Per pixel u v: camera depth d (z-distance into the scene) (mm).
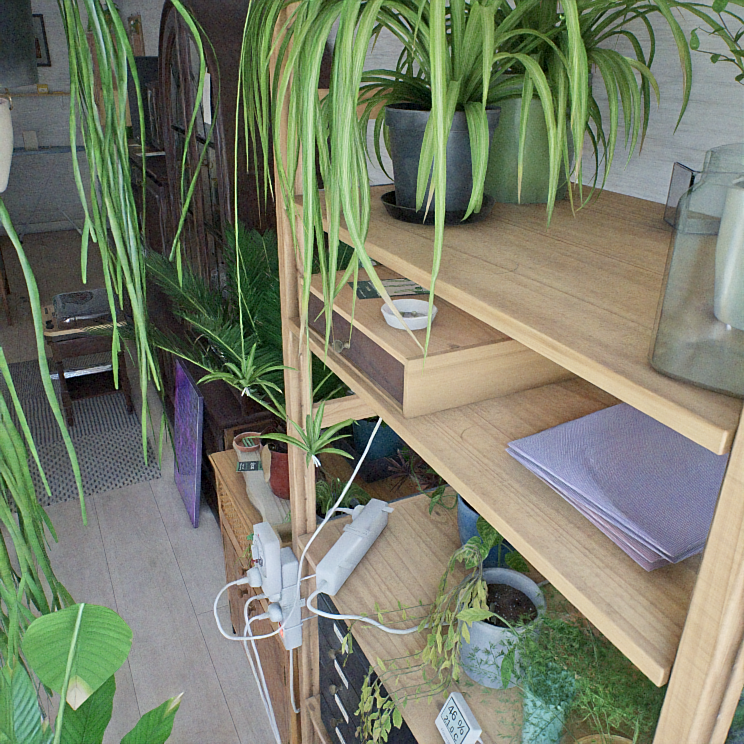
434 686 995
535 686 748
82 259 833
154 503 3015
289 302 1135
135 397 3921
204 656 2262
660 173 1196
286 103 1008
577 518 660
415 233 850
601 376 502
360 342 931
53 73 6847
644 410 470
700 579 453
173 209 3049
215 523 2892
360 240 696
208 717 2057
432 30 592
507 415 844
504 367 872
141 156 3536
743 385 472
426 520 1378
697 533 591
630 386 478
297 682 1700
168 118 2814
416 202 806
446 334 875
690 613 466
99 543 2771
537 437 737
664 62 1149
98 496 3059
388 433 1943
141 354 856
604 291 652
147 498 3048
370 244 808
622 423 764
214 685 2160
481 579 969
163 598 2498
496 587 1066
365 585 1211
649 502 632
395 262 760
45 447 3417
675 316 592
